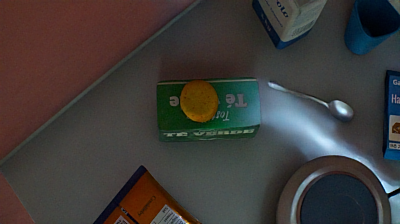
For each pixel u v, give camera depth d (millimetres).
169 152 862
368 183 822
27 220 1208
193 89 797
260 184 863
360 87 916
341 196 804
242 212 851
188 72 894
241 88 815
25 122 791
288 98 900
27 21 586
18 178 829
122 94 876
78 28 690
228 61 905
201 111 791
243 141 877
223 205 850
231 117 804
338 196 803
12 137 796
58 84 776
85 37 725
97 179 841
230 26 919
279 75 908
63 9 625
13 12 552
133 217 795
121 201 810
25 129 810
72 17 656
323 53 924
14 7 547
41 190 828
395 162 892
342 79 916
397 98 895
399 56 936
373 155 891
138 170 830
